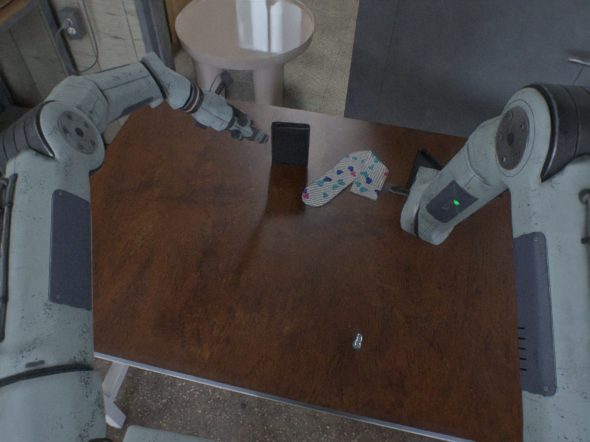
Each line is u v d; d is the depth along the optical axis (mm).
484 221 1111
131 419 1589
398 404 843
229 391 1657
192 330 923
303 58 2946
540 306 373
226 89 2732
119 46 1917
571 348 352
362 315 952
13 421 378
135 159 1213
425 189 695
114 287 979
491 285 1002
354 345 901
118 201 1124
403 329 934
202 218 1098
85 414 405
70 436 387
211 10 2432
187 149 1240
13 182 501
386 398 849
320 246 1056
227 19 2378
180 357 889
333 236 1074
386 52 1560
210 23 2350
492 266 1032
